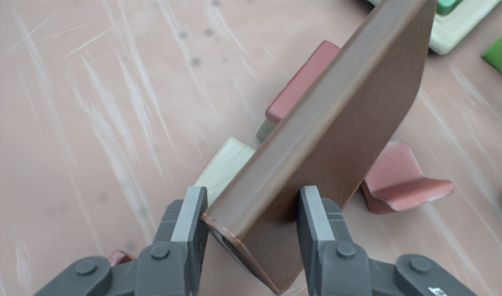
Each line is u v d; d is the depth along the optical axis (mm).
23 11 273
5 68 256
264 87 255
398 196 192
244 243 119
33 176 230
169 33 269
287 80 257
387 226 224
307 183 141
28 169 232
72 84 253
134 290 96
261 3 279
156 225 222
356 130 161
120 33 268
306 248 122
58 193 227
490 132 247
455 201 230
